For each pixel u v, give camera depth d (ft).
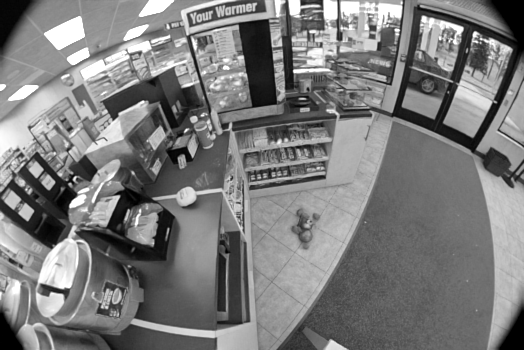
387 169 6.015
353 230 4.598
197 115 4.959
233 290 2.697
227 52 2.874
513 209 2.908
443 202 4.423
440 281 2.813
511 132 6.731
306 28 8.983
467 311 1.897
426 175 5.438
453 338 1.644
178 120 4.505
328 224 4.886
